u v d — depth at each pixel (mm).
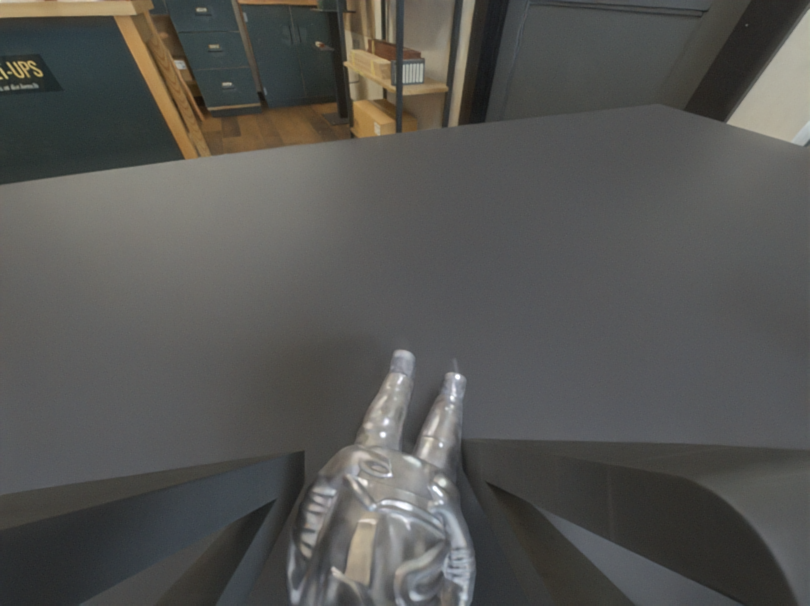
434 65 1728
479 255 202
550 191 271
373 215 234
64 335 147
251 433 118
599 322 163
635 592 88
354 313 163
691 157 345
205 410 123
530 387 135
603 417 126
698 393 135
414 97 2036
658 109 499
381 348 148
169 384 131
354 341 150
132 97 1362
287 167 291
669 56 850
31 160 1352
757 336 159
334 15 2382
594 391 134
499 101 1463
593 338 155
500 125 405
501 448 66
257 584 88
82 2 1091
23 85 1194
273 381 134
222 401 126
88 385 129
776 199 276
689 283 188
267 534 67
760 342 156
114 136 1425
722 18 727
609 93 1022
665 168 319
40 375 132
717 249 215
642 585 90
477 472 81
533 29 1200
